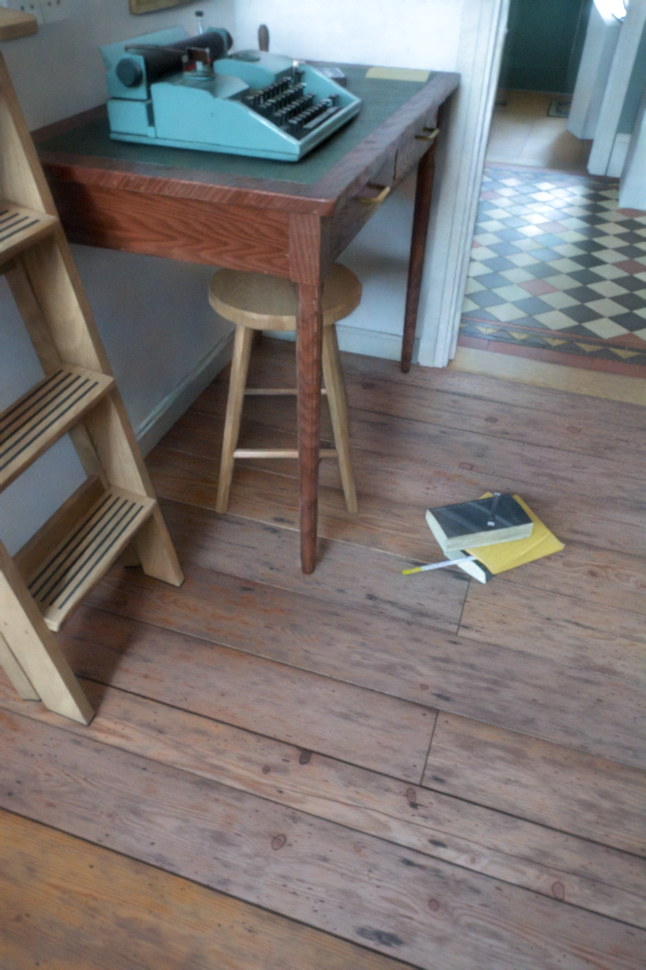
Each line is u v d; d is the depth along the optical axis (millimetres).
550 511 1563
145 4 1301
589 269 2595
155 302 1600
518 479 1647
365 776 1084
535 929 928
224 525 1507
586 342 2165
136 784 1067
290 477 1637
